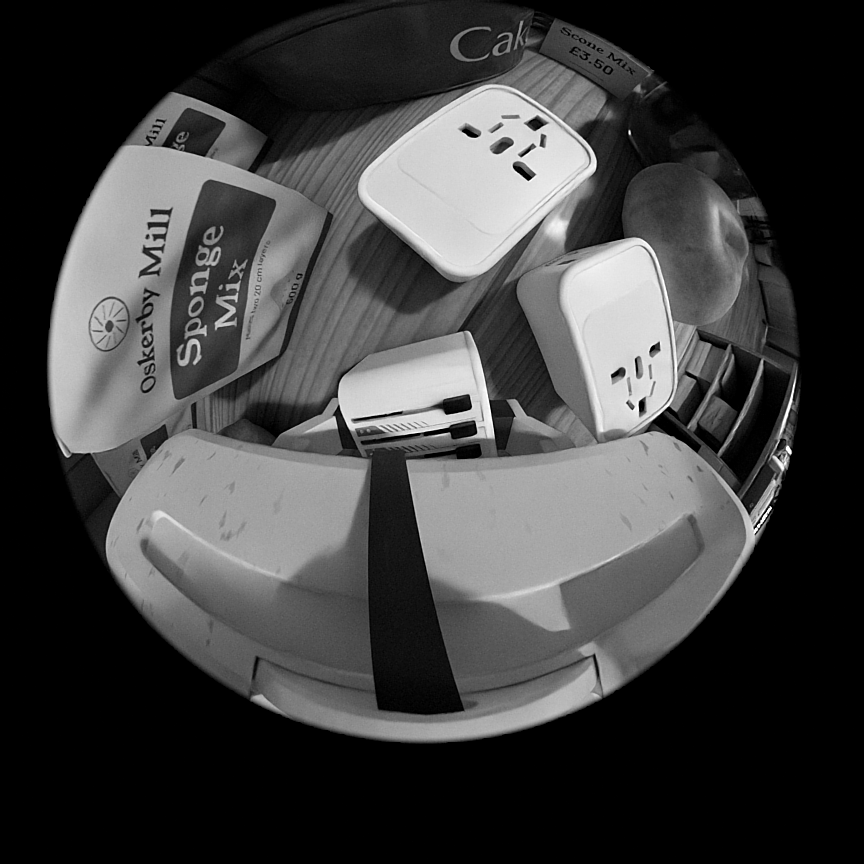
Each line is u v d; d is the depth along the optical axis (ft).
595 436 0.249
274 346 0.384
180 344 0.167
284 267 0.290
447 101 0.242
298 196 0.232
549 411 0.421
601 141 0.219
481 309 0.383
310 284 0.393
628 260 0.176
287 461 0.175
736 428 1.040
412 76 0.176
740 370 1.364
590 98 0.165
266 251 0.247
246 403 0.508
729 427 1.219
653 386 0.217
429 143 0.164
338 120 0.269
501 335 0.387
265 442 0.418
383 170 0.180
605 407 0.232
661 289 0.175
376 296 0.389
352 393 0.270
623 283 0.186
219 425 0.564
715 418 1.574
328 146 0.295
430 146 0.166
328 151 0.299
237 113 0.223
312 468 0.172
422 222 0.197
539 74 0.165
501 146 0.174
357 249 0.365
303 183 0.326
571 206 0.294
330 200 0.337
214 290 0.190
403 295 0.384
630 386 0.221
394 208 0.194
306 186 0.328
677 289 0.174
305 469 0.170
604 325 0.204
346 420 0.276
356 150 0.298
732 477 0.773
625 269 0.180
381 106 0.255
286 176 0.319
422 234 0.201
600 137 0.215
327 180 0.323
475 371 0.243
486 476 0.171
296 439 0.240
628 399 0.227
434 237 0.201
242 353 0.282
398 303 0.389
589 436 0.430
